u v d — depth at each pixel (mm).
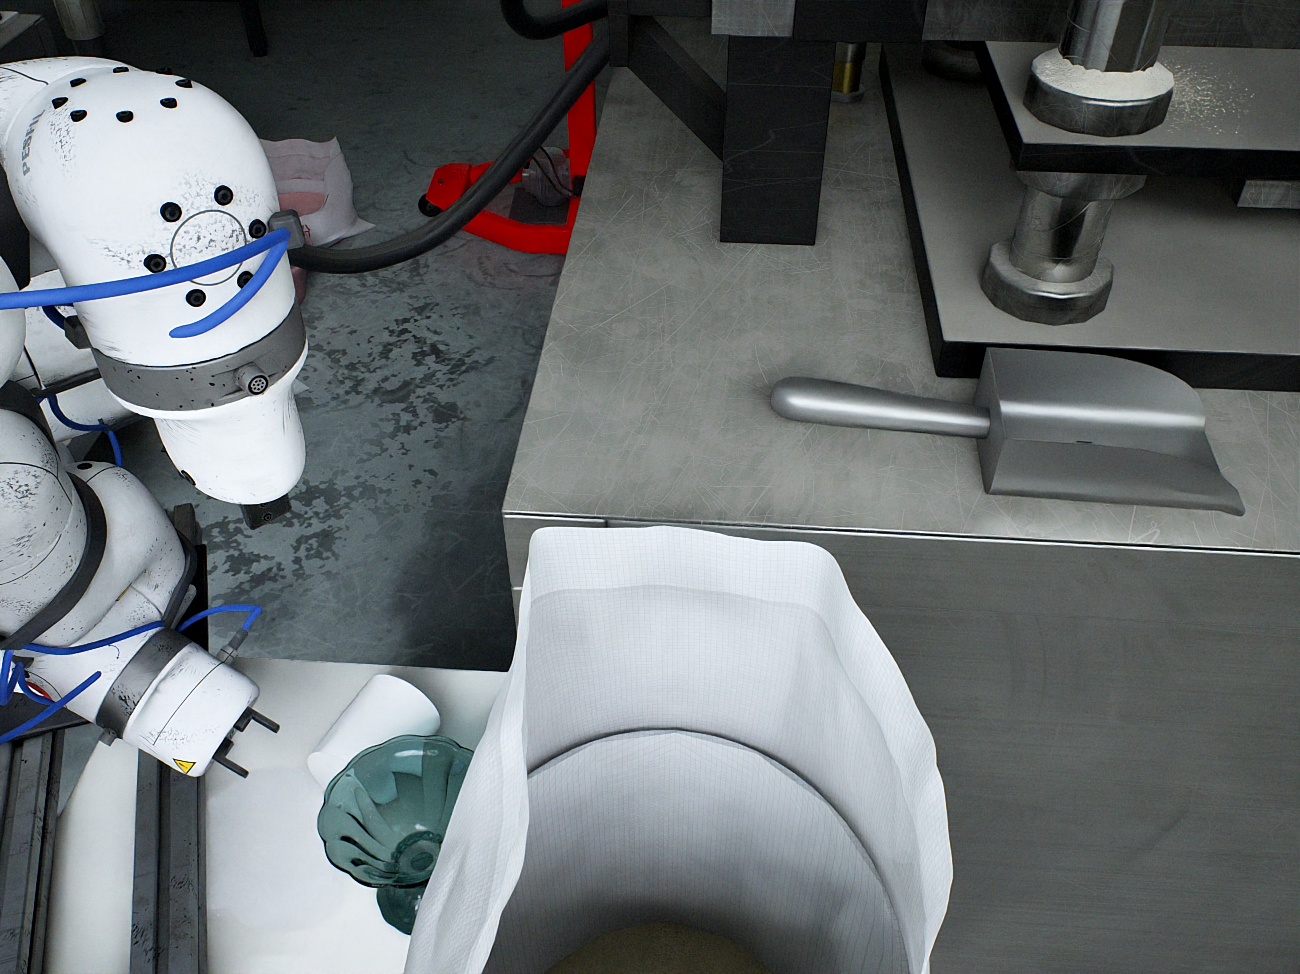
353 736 847
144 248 371
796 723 513
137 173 360
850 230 726
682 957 639
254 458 442
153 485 2196
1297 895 717
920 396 596
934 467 553
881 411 538
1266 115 547
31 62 406
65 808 880
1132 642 571
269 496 458
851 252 705
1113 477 515
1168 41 611
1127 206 697
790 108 652
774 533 527
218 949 796
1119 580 531
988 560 529
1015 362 563
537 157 2867
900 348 628
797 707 506
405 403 2388
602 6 989
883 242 714
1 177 396
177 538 750
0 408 563
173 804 836
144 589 763
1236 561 517
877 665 405
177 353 400
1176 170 530
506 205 3030
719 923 639
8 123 396
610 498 537
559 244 2785
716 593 472
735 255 703
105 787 894
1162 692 595
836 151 810
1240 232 673
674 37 972
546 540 453
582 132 2798
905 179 744
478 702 955
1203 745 622
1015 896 743
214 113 377
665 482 545
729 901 620
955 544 523
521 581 563
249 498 455
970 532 519
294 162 2904
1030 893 739
